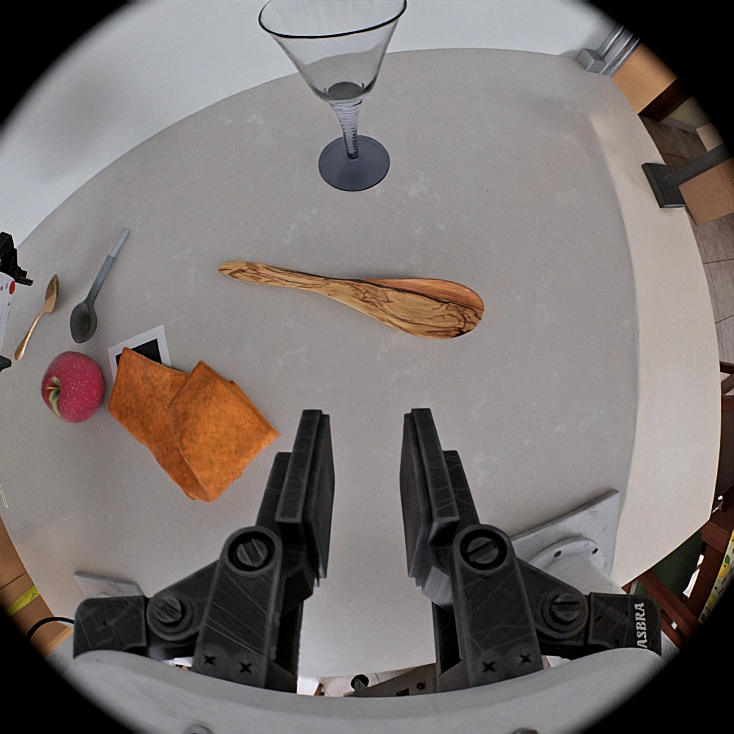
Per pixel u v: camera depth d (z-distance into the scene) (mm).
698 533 561
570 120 238
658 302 243
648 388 249
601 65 207
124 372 274
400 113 251
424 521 57
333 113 255
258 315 268
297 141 258
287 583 52
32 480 302
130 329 276
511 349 257
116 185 271
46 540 309
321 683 1167
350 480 270
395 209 257
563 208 247
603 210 243
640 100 450
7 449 306
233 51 194
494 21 189
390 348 263
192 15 130
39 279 284
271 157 260
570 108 237
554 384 256
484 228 253
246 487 276
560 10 148
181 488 271
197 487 254
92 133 206
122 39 118
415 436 79
